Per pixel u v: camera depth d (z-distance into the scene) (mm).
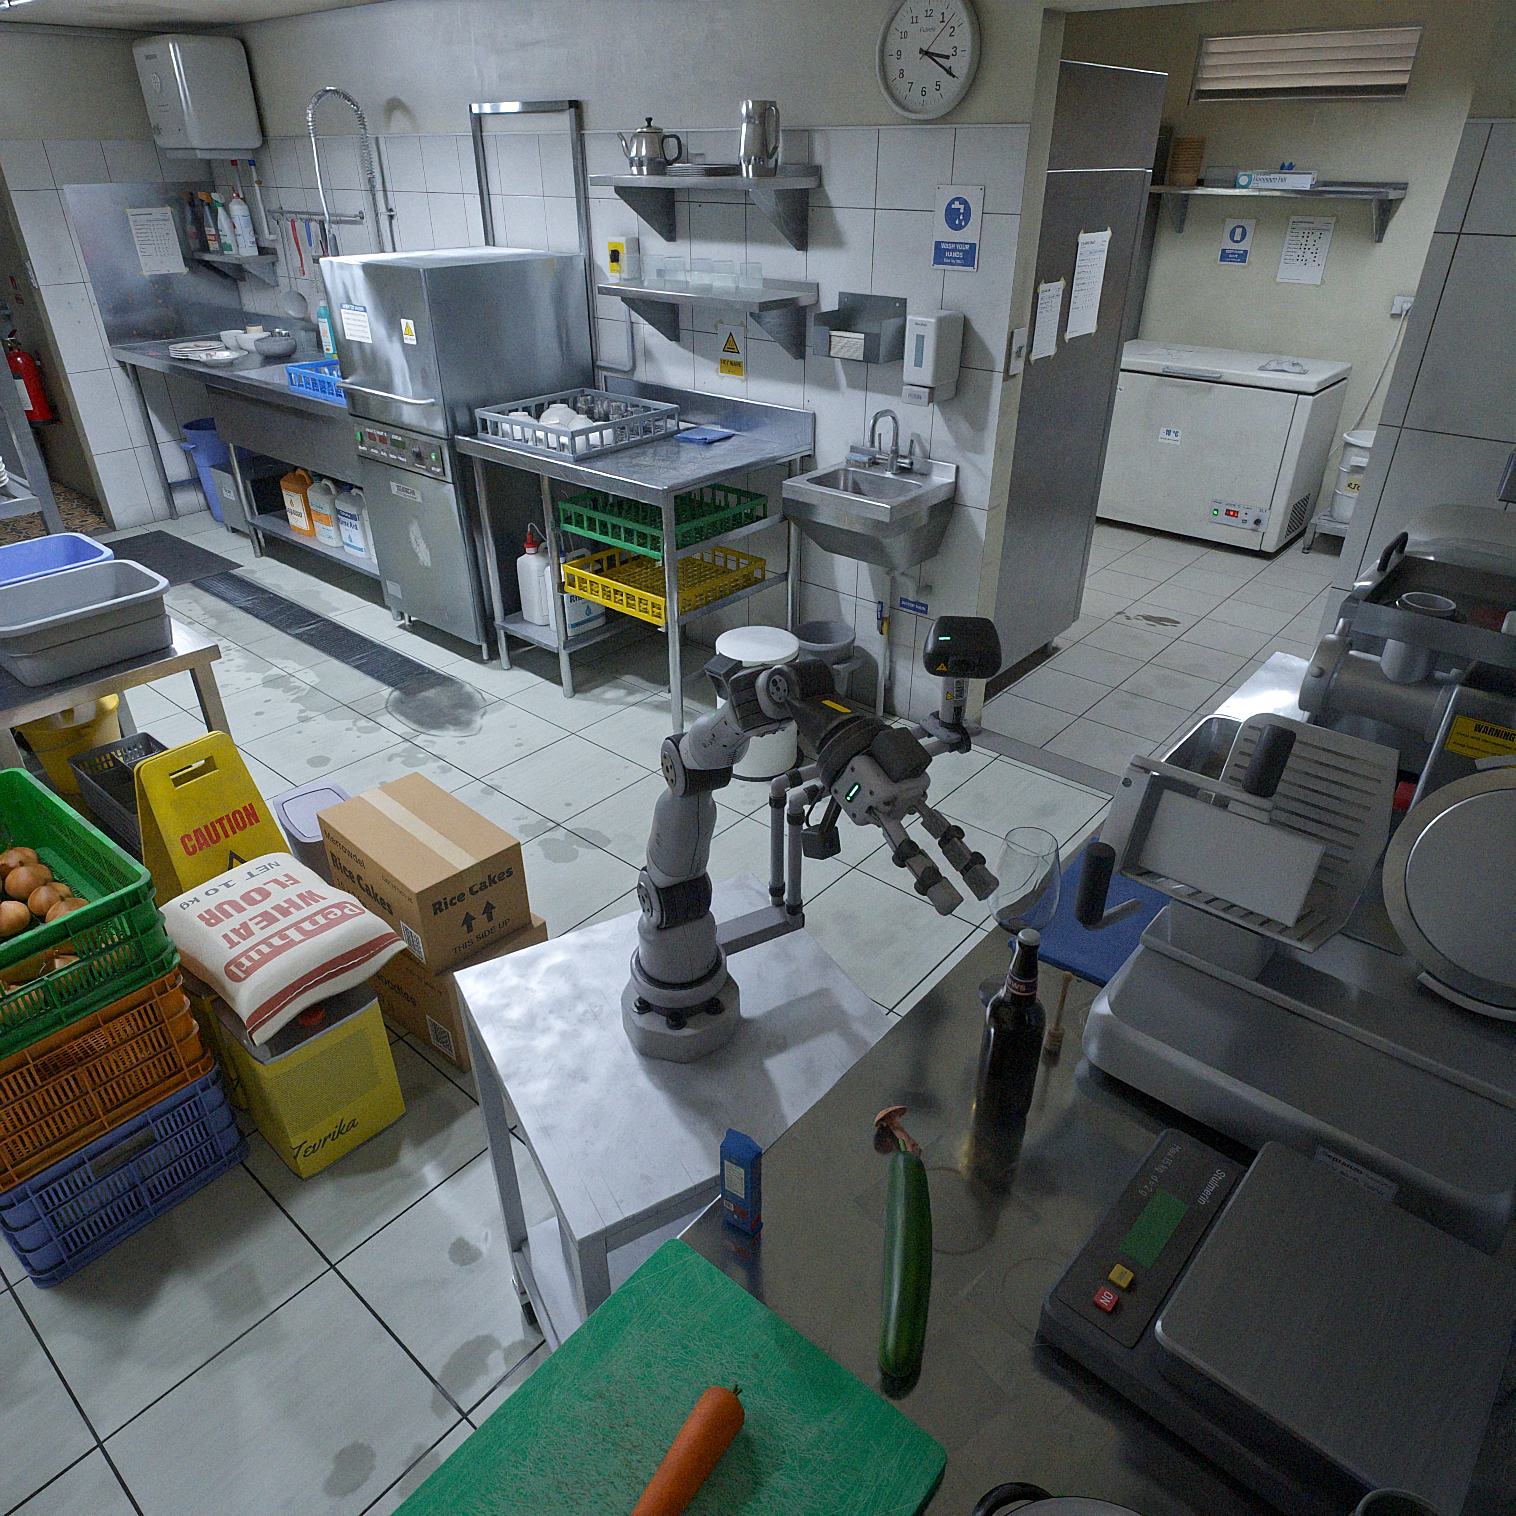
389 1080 2103
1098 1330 855
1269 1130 1015
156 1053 1859
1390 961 1181
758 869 2919
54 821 2010
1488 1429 829
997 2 2584
